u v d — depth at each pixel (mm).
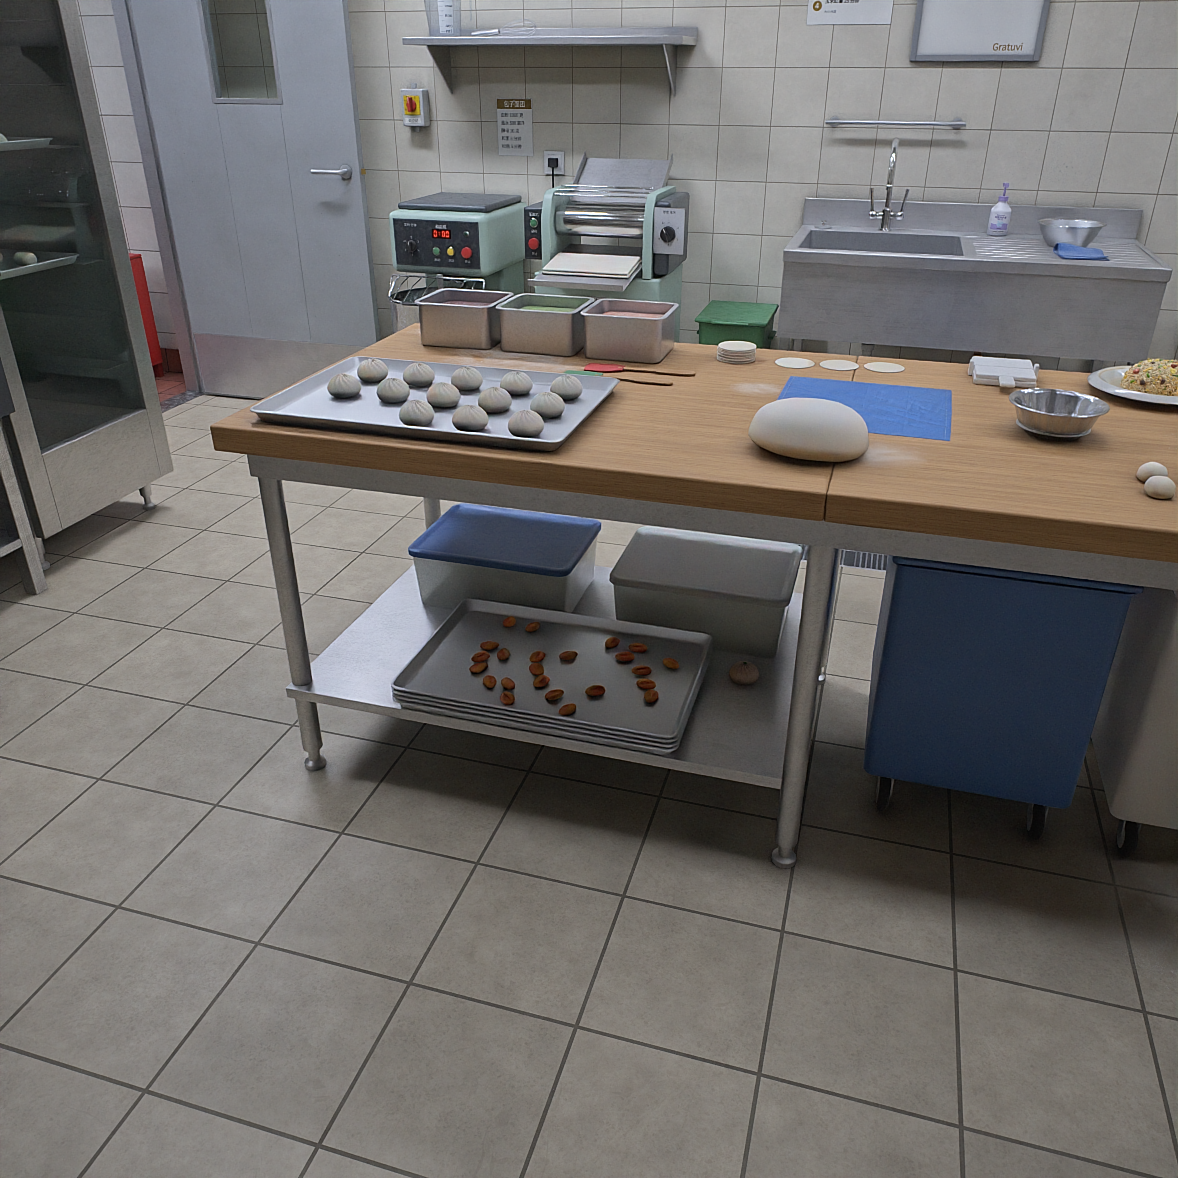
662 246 3609
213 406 4560
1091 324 3179
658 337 2122
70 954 1737
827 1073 1535
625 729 1861
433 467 1677
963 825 2039
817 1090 1509
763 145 3812
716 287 4104
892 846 1984
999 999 1658
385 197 4342
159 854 1959
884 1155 1419
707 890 1876
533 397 1922
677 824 2040
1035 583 1734
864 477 1553
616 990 1672
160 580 3008
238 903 1844
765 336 3797
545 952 1744
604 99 3903
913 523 1479
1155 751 1818
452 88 4052
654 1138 1441
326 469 1792
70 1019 1619
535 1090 1508
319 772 2189
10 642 2681
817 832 2020
